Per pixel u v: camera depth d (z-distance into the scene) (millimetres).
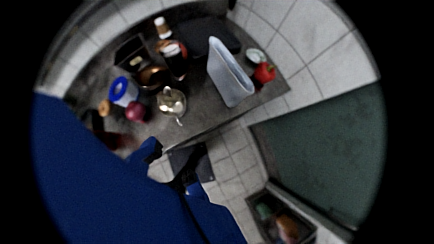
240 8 264
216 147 1181
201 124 312
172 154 1157
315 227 272
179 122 239
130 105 241
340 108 181
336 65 106
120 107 315
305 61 204
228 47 334
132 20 207
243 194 1139
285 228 473
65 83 174
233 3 205
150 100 317
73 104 298
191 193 104
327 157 297
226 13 344
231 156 1175
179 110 312
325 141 298
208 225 52
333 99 202
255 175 1158
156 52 335
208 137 1189
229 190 1143
